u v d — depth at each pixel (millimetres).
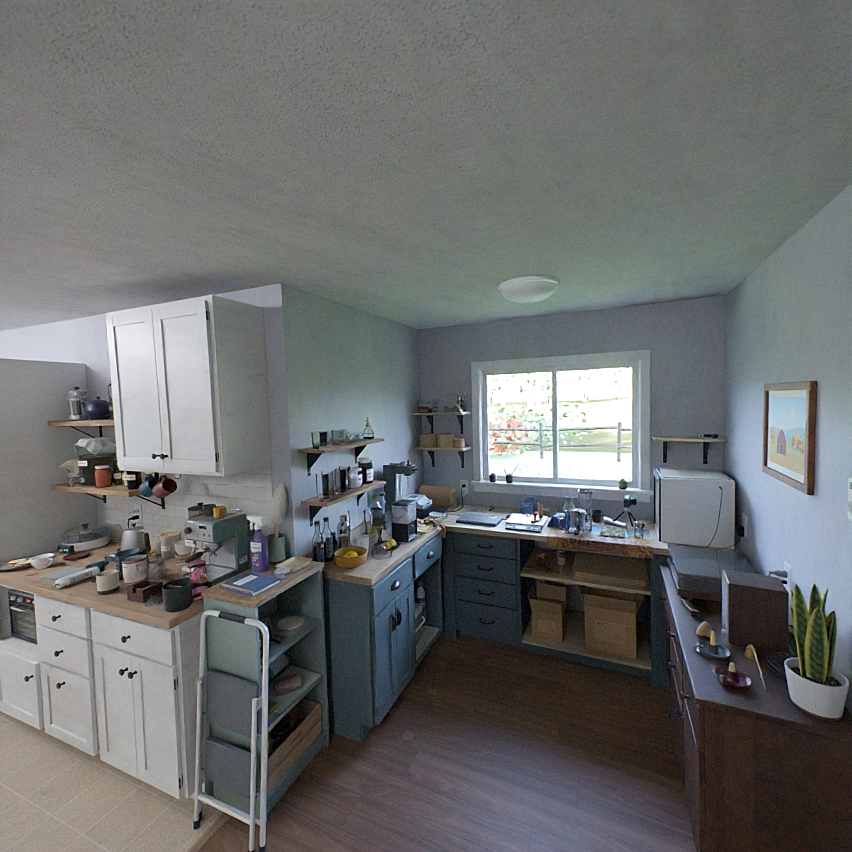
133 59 788
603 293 2657
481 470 3608
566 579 2819
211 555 2148
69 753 2289
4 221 1439
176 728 1860
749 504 2342
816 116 1020
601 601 2727
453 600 3157
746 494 2394
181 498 2630
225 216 1424
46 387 2749
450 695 2596
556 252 1872
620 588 2680
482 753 2174
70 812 1962
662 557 2568
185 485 2607
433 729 2337
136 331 2204
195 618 1907
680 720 1836
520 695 2579
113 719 2056
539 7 705
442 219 1492
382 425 3162
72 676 2164
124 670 1959
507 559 2950
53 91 865
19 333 3249
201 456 2074
